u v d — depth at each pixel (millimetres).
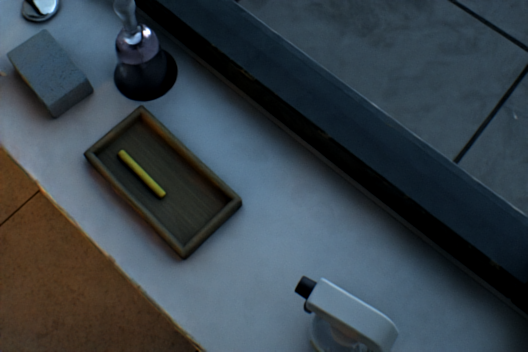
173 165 776
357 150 733
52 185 767
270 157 789
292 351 666
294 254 724
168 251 725
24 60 822
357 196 761
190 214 743
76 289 1211
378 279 708
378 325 521
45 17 890
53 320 1177
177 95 835
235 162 785
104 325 1175
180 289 701
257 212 751
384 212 750
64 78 808
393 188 710
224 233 737
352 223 743
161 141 793
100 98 832
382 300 695
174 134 805
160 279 707
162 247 727
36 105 826
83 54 868
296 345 669
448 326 678
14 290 1207
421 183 711
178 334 1168
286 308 691
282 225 742
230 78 835
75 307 1192
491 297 695
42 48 833
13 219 1285
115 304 1197
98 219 744
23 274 1224
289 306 692
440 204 697
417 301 694
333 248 727
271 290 701
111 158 780
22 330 1165
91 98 832
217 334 675
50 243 1260
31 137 801
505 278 662
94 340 1159
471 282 704
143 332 1169
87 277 1224
